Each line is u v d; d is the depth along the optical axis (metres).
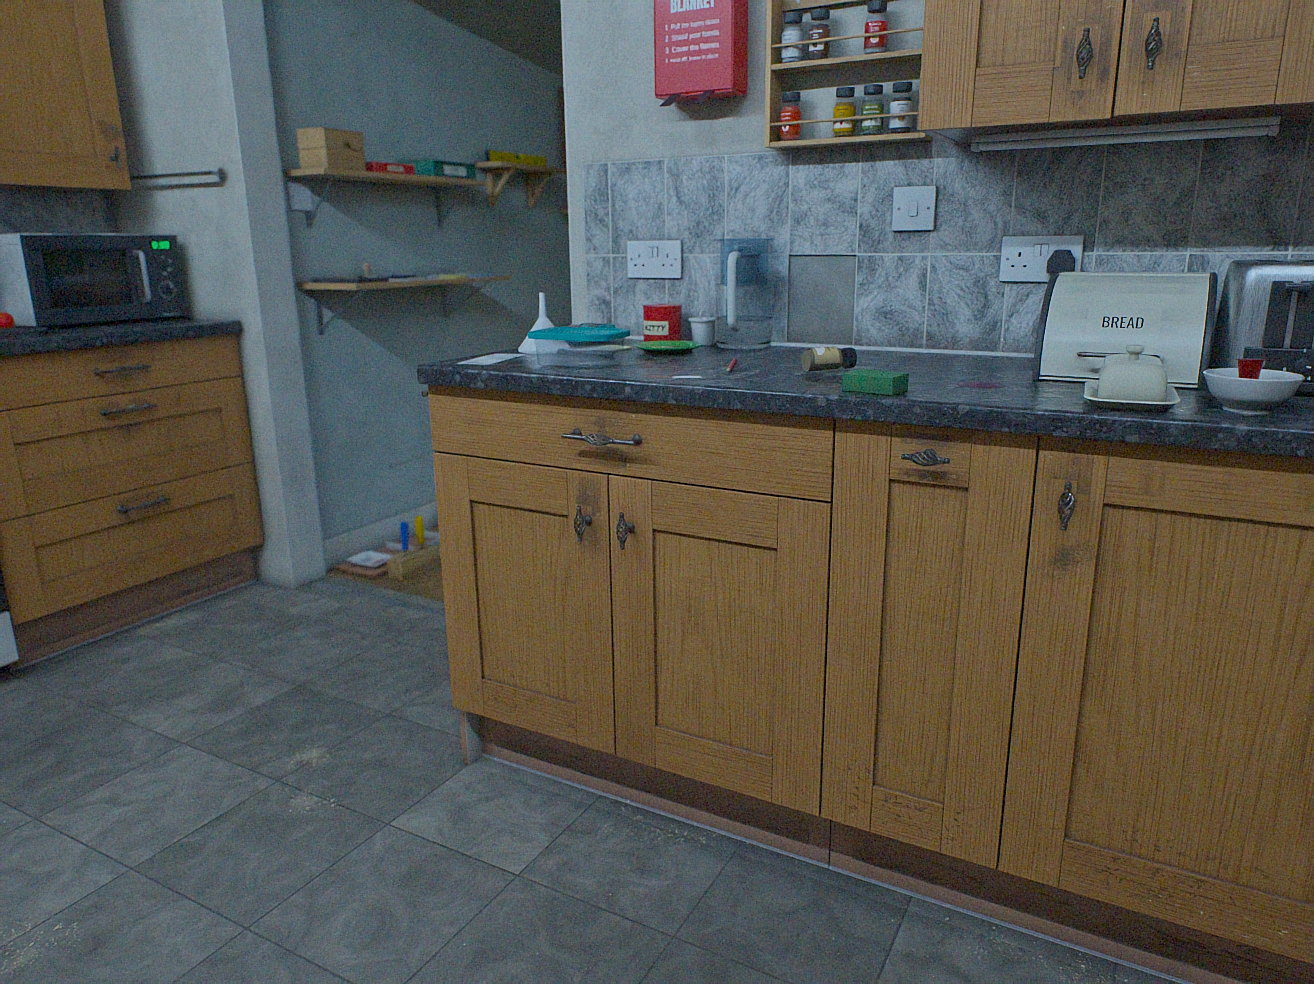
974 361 1.755
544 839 1.796
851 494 1.441
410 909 1.611
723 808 1.791
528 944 1.527
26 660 2.567
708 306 2.128
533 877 1.689
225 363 2.932
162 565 2.822
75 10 2.687
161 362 2.745
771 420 1.478
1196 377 1.398
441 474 1.860
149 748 2.138
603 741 1.814
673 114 2.069
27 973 1.477
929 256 1.864
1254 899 1.289
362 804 1.915
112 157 2.820
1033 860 1.435
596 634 1.760
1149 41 1.322
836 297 1.983
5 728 2.235
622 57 2.097
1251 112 1.373
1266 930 1.290
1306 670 1.198
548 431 1.703
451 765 2.055
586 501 1.697
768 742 1.633
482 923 1.575
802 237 1.982
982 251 1.812
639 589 1.685
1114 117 1.415
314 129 2.890
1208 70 1.328
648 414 1.589
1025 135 1.534
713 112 2.022
